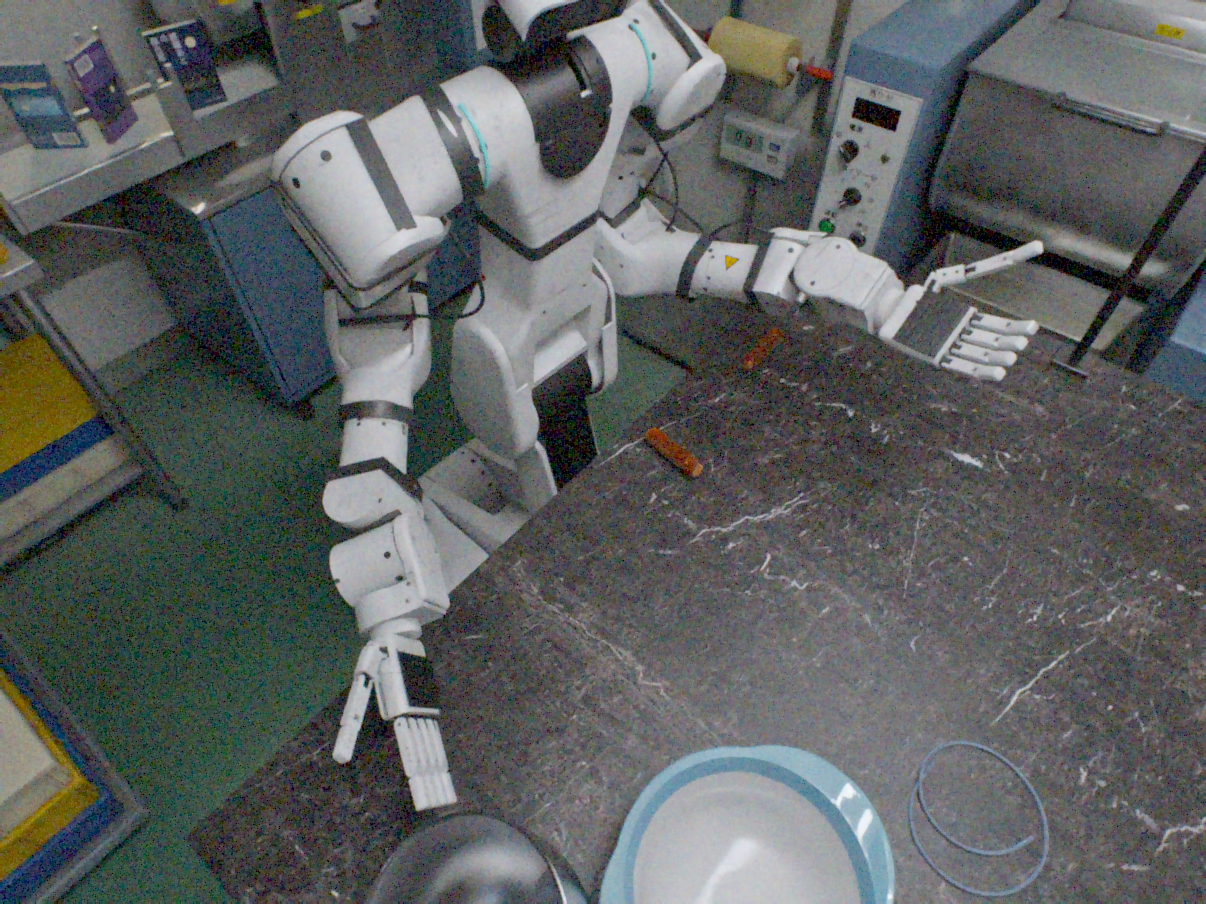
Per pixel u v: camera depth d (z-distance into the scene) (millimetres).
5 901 1325
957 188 1492
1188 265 1316
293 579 1927
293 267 1923
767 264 1007
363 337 957
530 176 776
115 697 1735
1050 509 1082
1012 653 944
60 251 2036
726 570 1023
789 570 1022
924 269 1833
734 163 2341
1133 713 895
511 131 723
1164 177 1256
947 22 1372
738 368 1268
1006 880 786
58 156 1623
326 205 682
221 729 1686
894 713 898
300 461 2171
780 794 795
